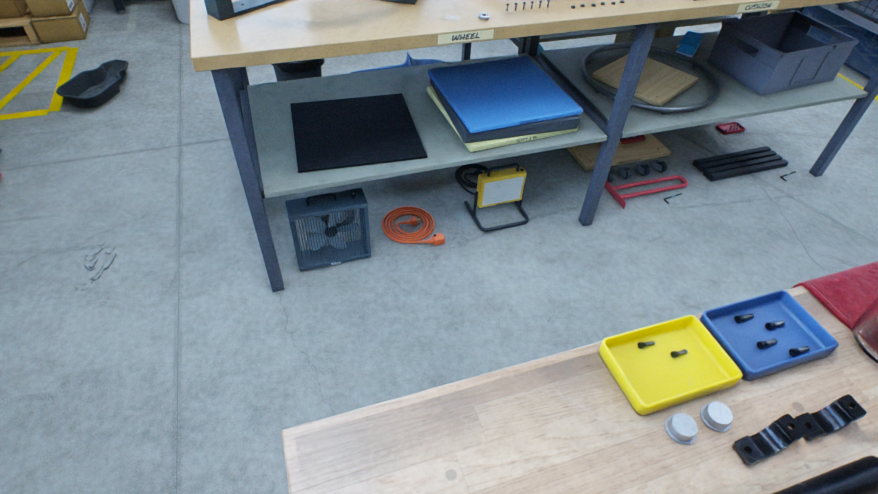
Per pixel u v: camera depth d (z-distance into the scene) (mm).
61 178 2192
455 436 545
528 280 1907
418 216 2114
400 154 1686
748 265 2008
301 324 1729
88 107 2557
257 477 1383
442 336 1720
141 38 3110
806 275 1984
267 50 1217
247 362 1621
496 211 2164
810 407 586
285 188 1556
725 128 2683
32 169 2224
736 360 607
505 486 512
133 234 1983
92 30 3155
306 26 1313
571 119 1768
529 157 2439
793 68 2035
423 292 1846
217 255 1927
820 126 2742
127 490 1347
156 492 1346
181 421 1481
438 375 1618
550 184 2304
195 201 2128
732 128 2686
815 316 678
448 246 2010
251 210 1555
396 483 509
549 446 542
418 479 513
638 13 1470
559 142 1787
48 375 1562
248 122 1823
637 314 1819
